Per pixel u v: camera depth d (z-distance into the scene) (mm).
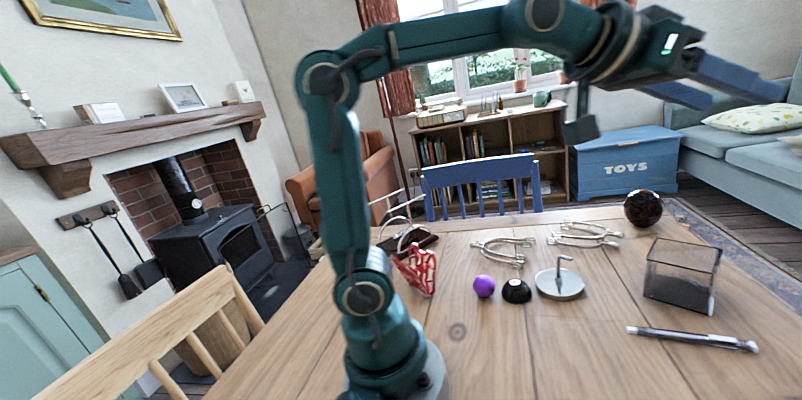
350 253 328
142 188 1935
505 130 2793
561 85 2601
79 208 1402
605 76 288
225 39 2239
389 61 294
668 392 395
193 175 2249
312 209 2627
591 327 500
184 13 1970
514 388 434
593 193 2454
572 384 423
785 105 1959
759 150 1723
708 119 2171
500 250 755
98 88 1516
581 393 411
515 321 542
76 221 1374
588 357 454
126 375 522
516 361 471
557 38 269
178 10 1936
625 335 476
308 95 279
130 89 1635
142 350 546
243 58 2842
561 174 2632
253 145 2378
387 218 2991
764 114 1921
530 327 524
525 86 2817
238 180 2345
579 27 269
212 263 1865
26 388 1167
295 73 281
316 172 301
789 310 473
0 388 1120
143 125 1527
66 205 1367
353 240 329
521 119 2727
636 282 570
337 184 308
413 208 2947
